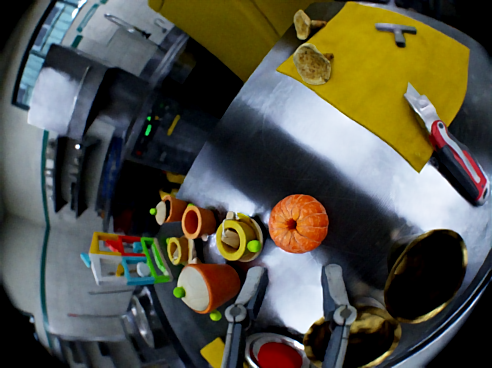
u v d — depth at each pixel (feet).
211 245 0.853
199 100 6.766
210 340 0.641
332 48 0.663
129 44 3.778
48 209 3.988
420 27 0.287
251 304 0.224
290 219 0.486
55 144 3.044
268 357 0.371
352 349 0.231
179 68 3.904
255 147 0.837
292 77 0.792
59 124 2.241
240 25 1.549
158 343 0.883
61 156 3.885
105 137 5.033
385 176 0.428
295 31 0.879
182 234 1.054
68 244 4.638
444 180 0.263
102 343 1.804
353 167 0.515
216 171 0.982
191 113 4.562
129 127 5.082
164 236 1.220
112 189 4.301
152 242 1.263
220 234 0.679
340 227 0.490
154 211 0.955
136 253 1.003
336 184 0.542
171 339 0.857
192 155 5.390
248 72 3.349
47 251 3.190
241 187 0.827
